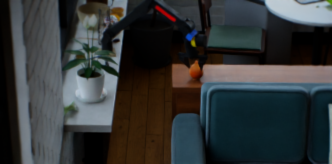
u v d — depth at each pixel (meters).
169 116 6.120
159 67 6.769
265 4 5.918
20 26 3.153
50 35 3.842
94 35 5.240
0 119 3.209
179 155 4.474
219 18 7.106
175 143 4.597
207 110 4.635
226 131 4.643
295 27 7.149
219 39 6.065
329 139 4.662
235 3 6.408
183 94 4.883
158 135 5.891
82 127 4.320
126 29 7.139
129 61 6.869
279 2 5.916
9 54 3.202
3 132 3.310
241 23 6.441
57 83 4.074
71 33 5.259
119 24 4.884
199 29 7.148
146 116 6.113
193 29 4.779
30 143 3.373
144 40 6.645
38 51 3.513
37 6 3.456
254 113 4.602
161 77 6.639
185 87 4.862
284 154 4.671
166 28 6.633
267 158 4.687
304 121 4.647
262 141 4.654
